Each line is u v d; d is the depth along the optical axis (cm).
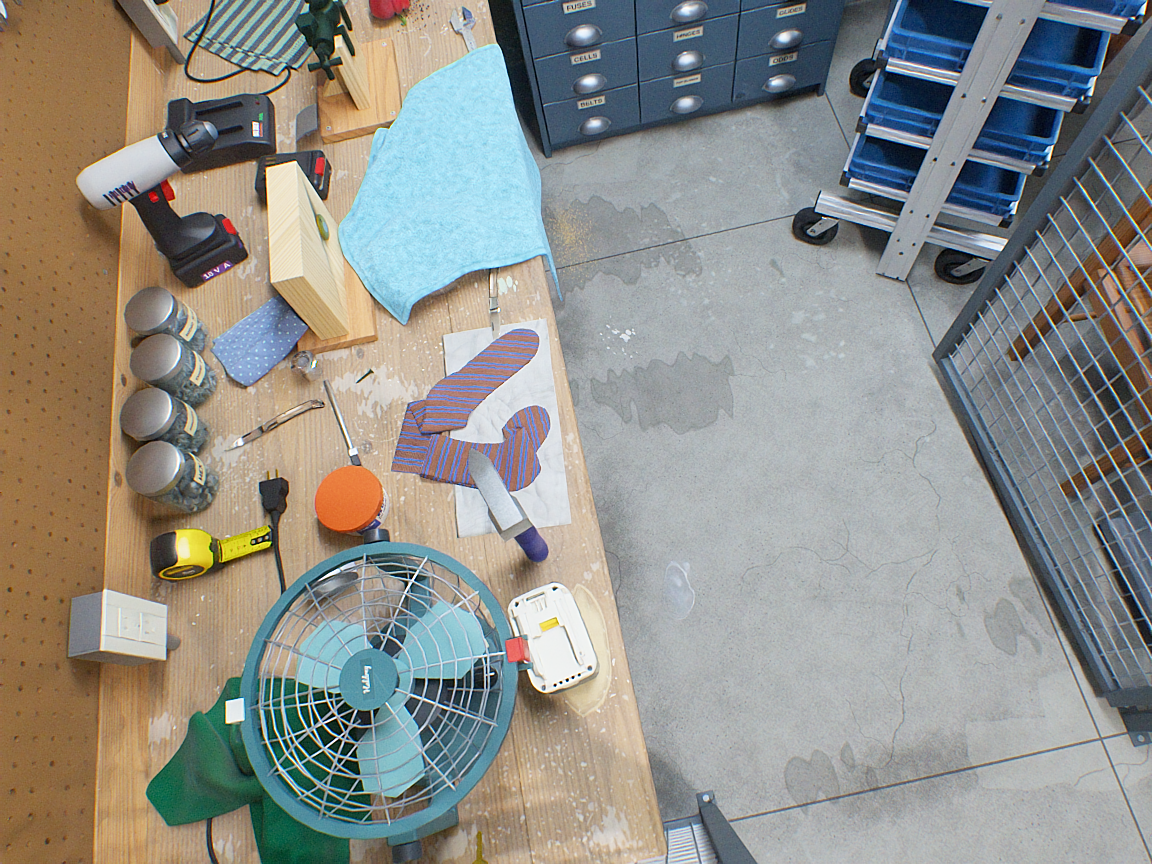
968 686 173.5
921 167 174.5
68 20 115.3
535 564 101.8
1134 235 151.1
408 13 143.1
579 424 206.8
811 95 240.8
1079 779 164.5
